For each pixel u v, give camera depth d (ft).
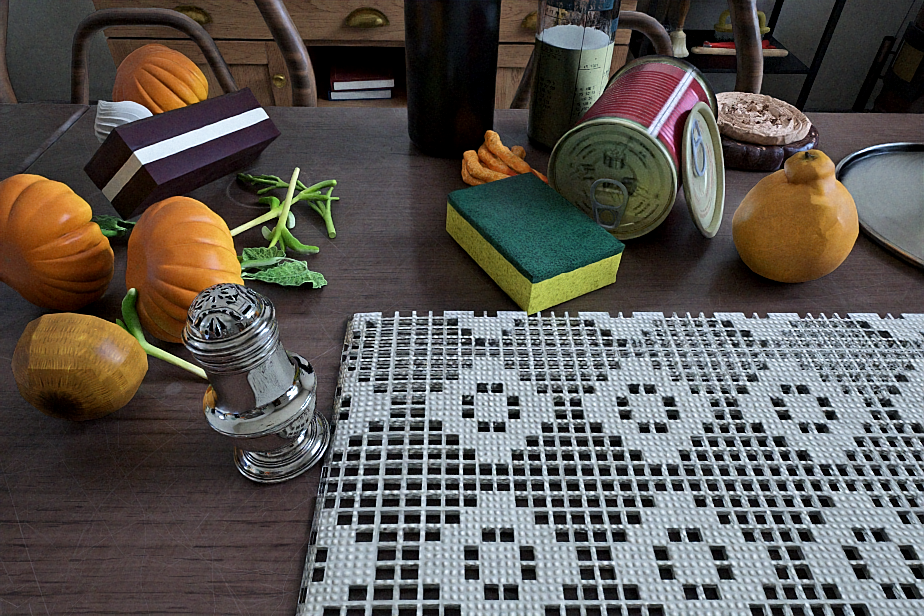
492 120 1.700
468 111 1.605
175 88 1.431
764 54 5.608
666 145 1.250
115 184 1.296
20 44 6.507
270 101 5.320
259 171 1.625
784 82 6.857
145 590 0.810
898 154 1.685
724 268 1.345
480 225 1.262
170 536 0.866
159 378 1.084
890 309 1.253
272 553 0.850
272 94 5.279
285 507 0.902
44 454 0.963
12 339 1.149
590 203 1.400
